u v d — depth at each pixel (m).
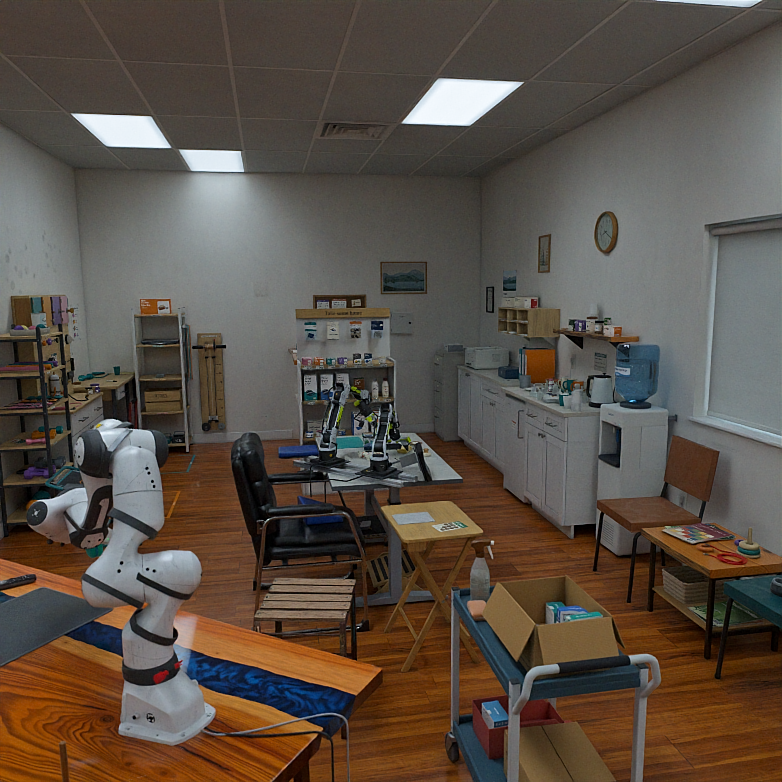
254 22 3.308
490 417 6.538
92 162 6.863
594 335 4.978
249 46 3.634
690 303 4.154
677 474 4.050
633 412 4.279
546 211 6.201
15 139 5.483
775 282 3.573
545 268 6.257
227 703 1.642
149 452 1.613
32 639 1.946
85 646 1.912
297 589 2.857
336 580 2.942
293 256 7.724
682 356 4.255
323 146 6.198
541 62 3.938
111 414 7.617
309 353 5.933
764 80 3.480
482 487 6.011
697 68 4.005
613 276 5.057
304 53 3.748
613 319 5.081
